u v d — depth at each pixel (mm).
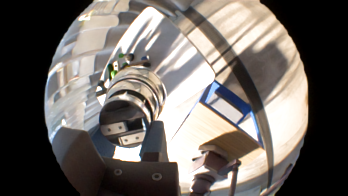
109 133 77
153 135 74
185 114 1491
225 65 1063
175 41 464
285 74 735
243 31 810
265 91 963
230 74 1079
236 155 573
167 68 535
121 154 2993
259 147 490
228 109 987
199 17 929
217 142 588
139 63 507
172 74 539
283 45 573
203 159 532
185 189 2485
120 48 591
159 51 513
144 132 83
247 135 513
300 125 694
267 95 965
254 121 781
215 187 1988
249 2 501
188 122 608
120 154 3036
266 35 679
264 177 1362
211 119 549
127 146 84
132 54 550
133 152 2536
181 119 1548
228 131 536
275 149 1101
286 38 441
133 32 515
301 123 669
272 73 842
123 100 72
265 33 673
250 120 1167
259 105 1059
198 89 520
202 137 613
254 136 1211
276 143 1070
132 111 76
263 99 1006
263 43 755
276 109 953
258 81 965
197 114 568
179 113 1521
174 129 1669
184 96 561
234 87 1114
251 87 1030
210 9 829
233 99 1028
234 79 1081
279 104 911
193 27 1009
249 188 1650
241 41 876
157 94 120
